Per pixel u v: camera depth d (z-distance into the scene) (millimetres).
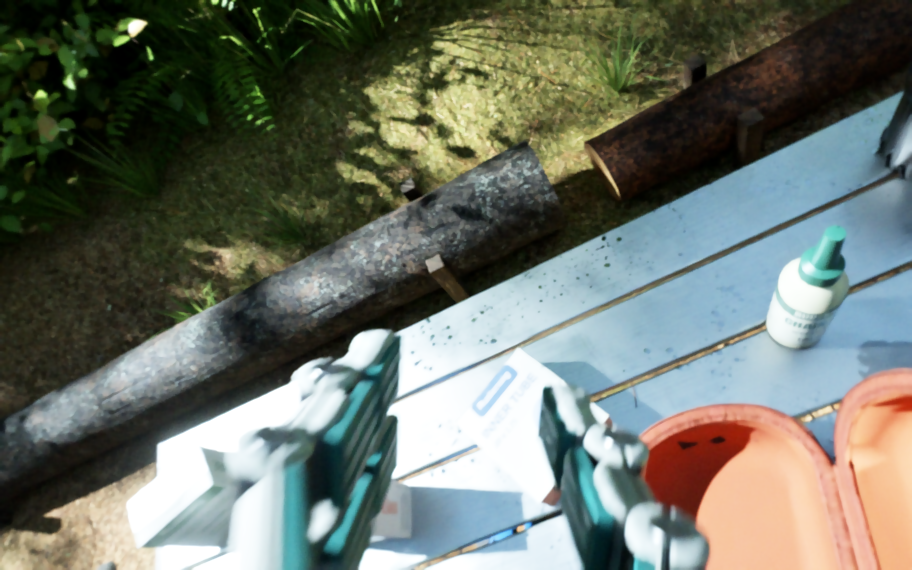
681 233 500
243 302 1408
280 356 1423
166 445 623
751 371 425
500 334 524
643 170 1246
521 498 448
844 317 418
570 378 478
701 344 449
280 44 1814
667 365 455
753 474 387
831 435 387
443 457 490
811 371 410
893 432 322
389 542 473
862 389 309
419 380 535
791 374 414
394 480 465
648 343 466
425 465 493
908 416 314
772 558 362
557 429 137
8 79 1540
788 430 351
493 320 534
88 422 1477
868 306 415
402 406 529
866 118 483
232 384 1473
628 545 100
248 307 1391
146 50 1885
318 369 127
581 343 489
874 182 458
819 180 473
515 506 447
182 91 1759
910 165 433
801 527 363
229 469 495
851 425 321
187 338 1430
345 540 112
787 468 380
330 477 105
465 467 478
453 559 446
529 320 519
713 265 475
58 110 1530
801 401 403
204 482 463
